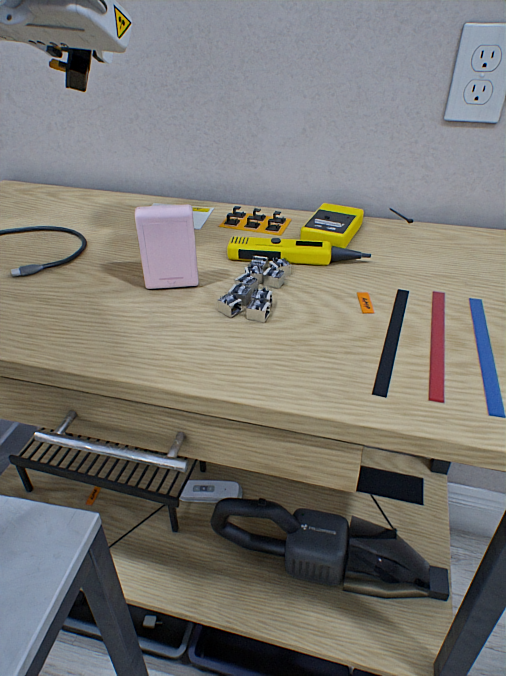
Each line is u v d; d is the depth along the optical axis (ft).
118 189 3.042
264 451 1.735
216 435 1.751
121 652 1.940
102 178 3.026
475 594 2.000
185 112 2.672
